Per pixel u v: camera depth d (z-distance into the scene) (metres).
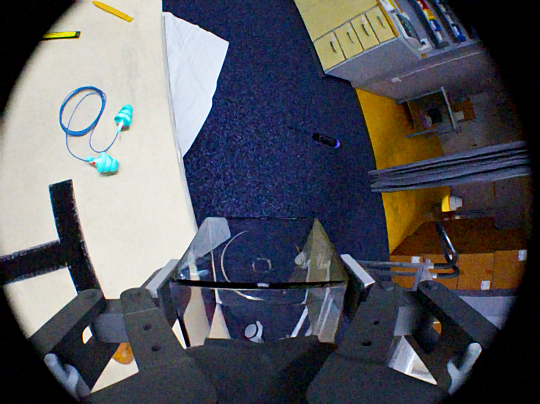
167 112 0.386
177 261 0.113
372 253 2.215
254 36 1.604
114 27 0.317
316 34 1.809
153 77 0.371
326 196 1.856
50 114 0.259
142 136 0.358
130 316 0.055
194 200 1.256
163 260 0.363
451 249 0.814
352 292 0.093
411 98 2.845
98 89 0.303
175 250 0.376
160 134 0.377
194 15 1.310
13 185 0.218
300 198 1.692
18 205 0.223
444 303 0.058
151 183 0.363
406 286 2.286
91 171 0.305
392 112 2.937
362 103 2.409
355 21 1.470
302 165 1.734
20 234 0.222
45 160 0.257
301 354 0.050
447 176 1.624
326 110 1.984
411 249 2.348
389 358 0.752
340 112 2.111
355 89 2.356
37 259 0.235
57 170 0.270
